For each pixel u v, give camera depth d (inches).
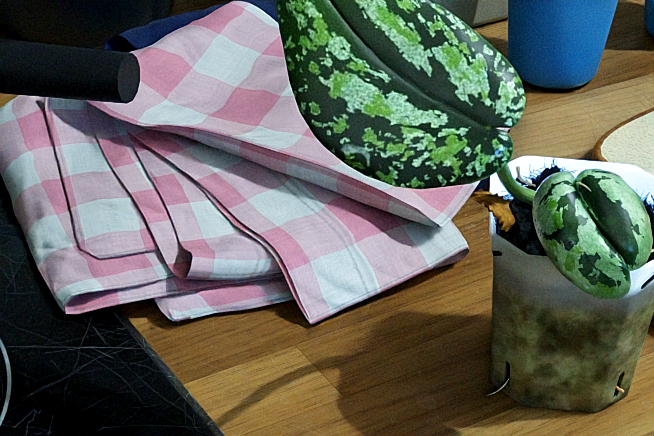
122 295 28.92
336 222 30.10
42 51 27.58
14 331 28.37
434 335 29.16
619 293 24.93
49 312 28.84
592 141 33.40
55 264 29.40
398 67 23.46
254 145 30.90
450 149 23.14
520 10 35.60
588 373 27.04
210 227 30.09
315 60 23.64
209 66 33.56
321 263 29.47
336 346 28.79
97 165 31.72
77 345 28.13
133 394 27.15
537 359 26.96
